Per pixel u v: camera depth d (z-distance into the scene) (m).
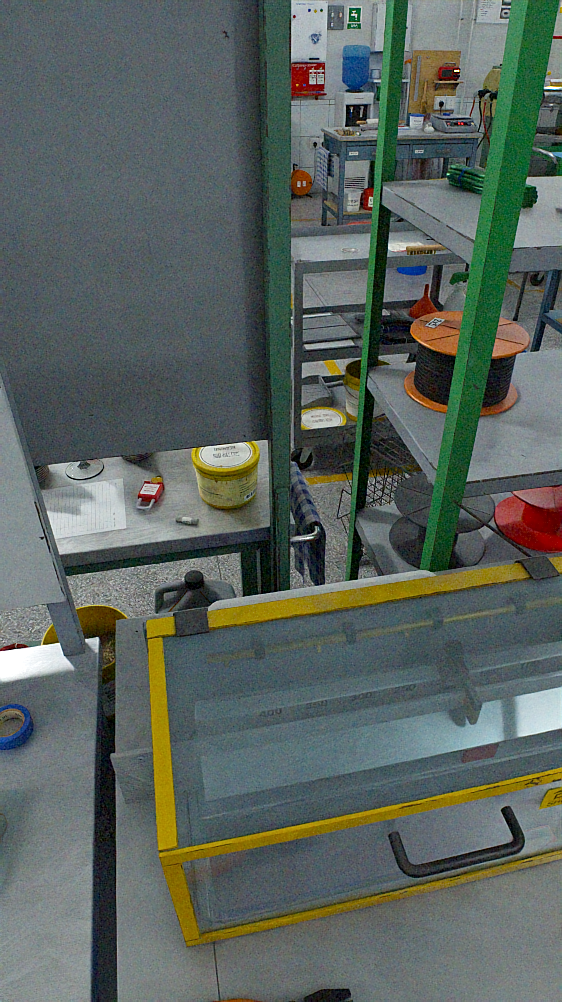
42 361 0.822
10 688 0.857
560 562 0.695
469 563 1.389
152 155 0.705
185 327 0.834
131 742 0.748
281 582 1.078
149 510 1.105
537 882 0.618
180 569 2.140
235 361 0.878
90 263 0.762
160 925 0.591
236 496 1.089
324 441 2.496
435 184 1.090
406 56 6.218
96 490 1.151
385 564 1.398
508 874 0.625
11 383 0.831
